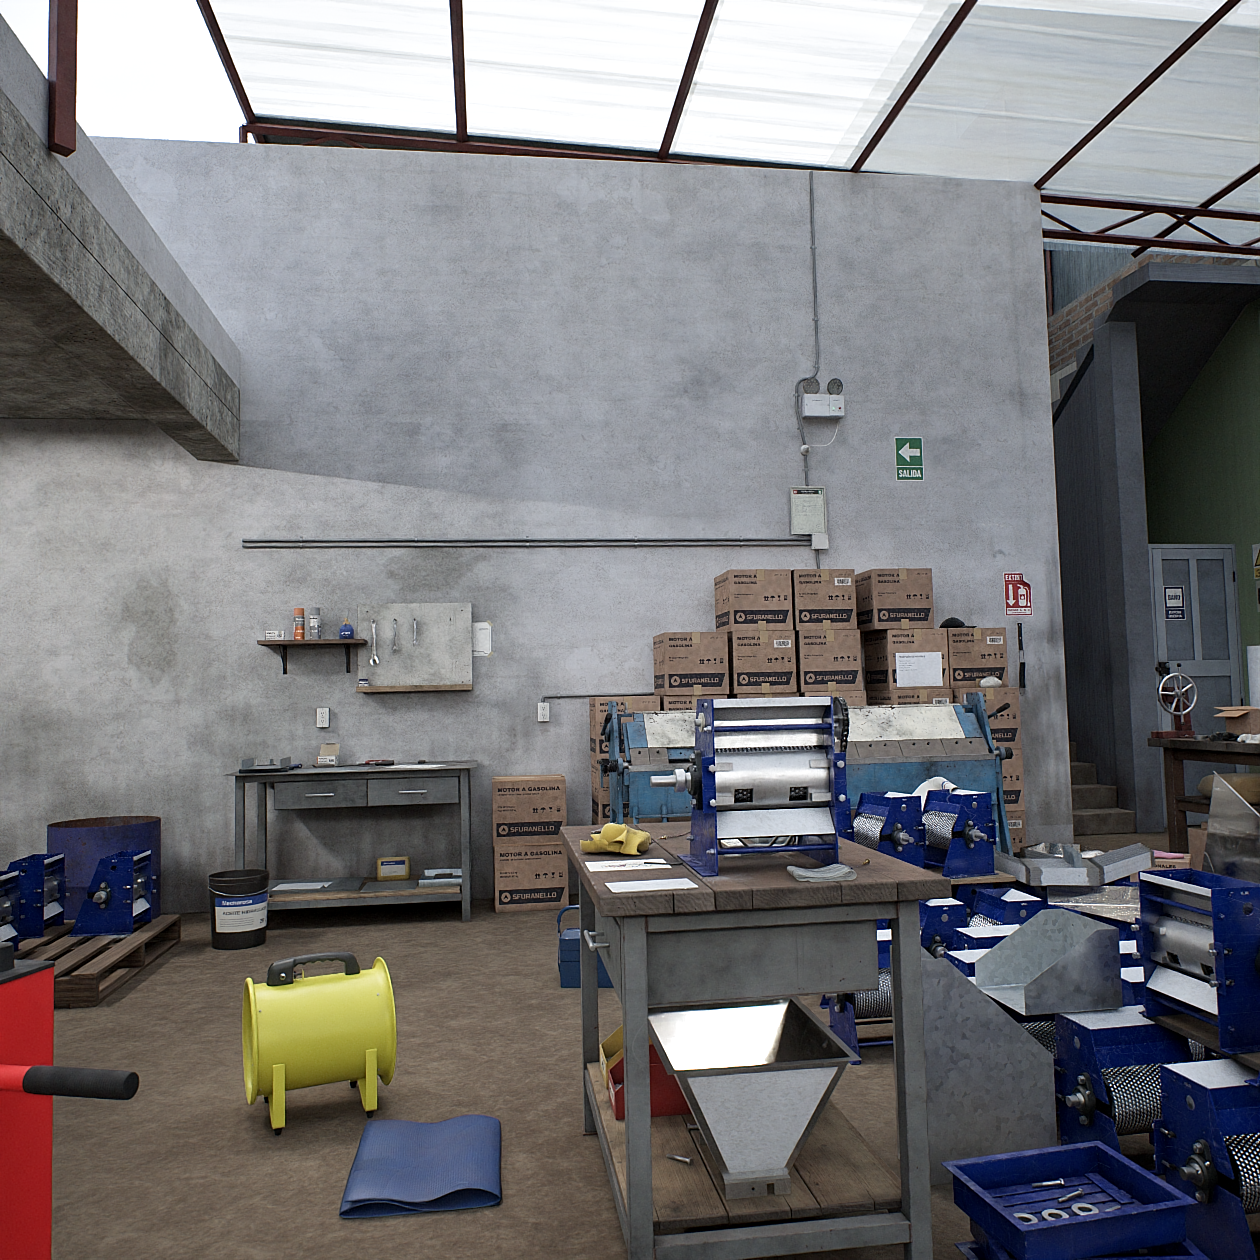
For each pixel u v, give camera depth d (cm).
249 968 484.3
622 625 666.9
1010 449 712.5
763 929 208.2
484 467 661.7
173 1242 236.3
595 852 246.8
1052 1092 261.5
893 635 643.5
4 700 612.9
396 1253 229.5
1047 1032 291.8
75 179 387.3
